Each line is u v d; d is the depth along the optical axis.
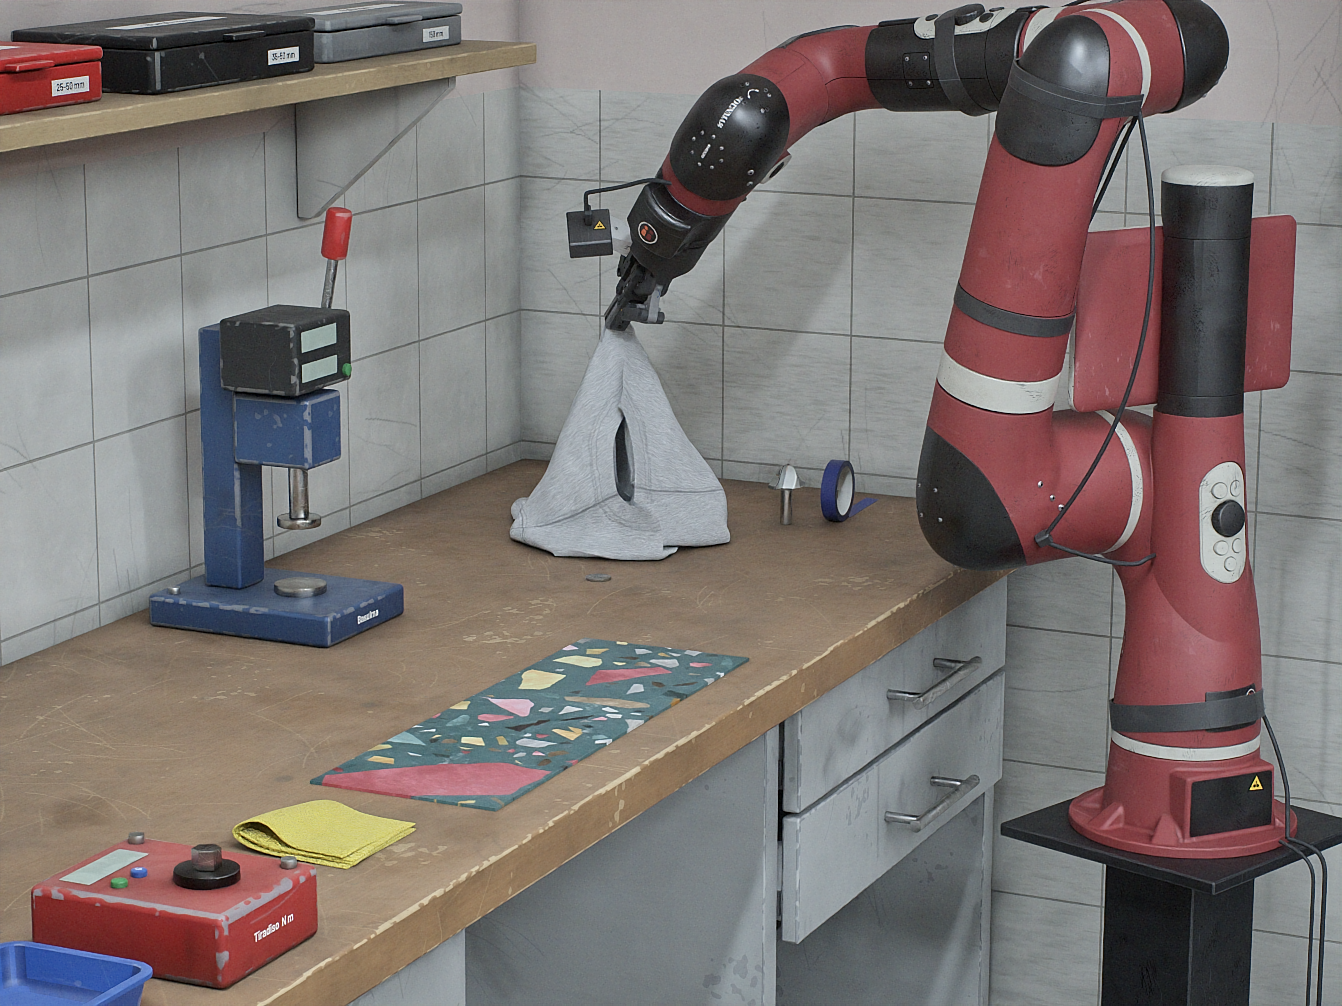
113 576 3.020
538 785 2.537
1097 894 3.555
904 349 3.525
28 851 2.379
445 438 3.577
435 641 2.957
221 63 2.786
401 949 2.254
